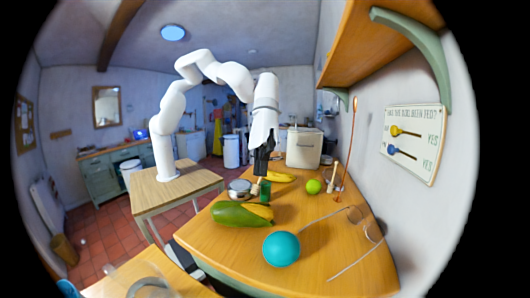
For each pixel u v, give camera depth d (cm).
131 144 150.8
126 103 164.5
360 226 19.1
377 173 24.2
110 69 122.6
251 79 35.5
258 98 34.1
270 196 36.1
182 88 54.1
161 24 83.5
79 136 95.4
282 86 244.4
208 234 22.6
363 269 9.9
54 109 50.4
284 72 235.2
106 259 45.8
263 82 34.6
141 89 185.8
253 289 16.1
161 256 23.2
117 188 129.8
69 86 66.5
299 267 14.5
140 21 67.4
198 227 24.2
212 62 46.7
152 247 25.2
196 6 71.5
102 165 110.9
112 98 138.5
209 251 18.5
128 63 139.7
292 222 25.3
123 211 111.9
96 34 49.3
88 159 92.0
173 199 40.5
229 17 93.3
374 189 24.2
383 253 10.5
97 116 119.9
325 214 25.9
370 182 27.1
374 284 6.3
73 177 84.0
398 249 8.4
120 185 148.9
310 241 19.4
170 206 39.8
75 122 87.1
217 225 25.3
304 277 12.5
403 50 9.2
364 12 7.2
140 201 35.9
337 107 66.7
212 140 407.6
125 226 91.1
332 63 27.0
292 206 30.8
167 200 39.2
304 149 51.8
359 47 15.8
